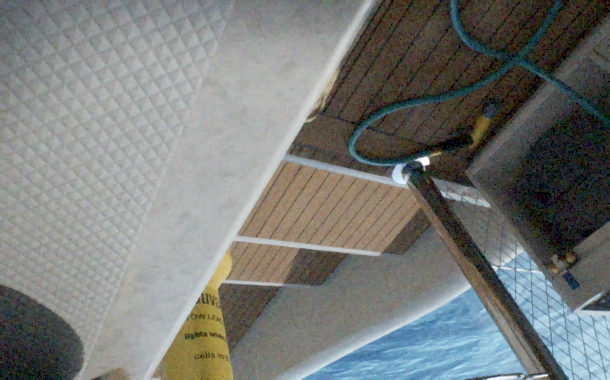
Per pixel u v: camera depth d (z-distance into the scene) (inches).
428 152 43.99
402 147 43.47
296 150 39.92
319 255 89.06
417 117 41.10
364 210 65.78
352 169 43.84
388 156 43.86
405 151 44.01
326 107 37.54
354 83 36.31
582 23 38.38
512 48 38.25
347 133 40.09
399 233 73.02
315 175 57.37
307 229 65.30
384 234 71.99
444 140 44.47
